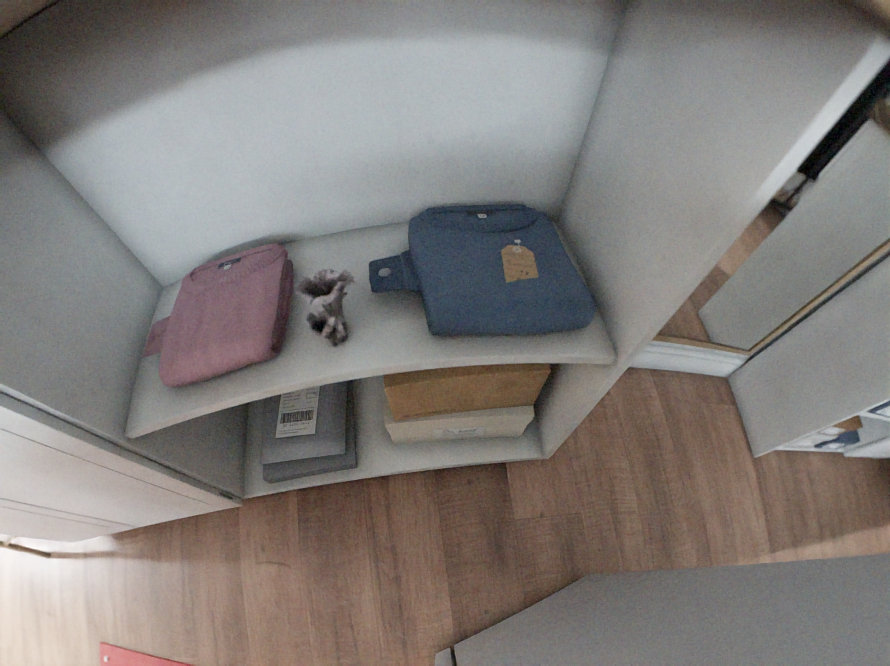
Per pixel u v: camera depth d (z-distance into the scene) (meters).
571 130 0.254
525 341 0.387
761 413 0.819
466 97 0.215
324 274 0.317
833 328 0.479
